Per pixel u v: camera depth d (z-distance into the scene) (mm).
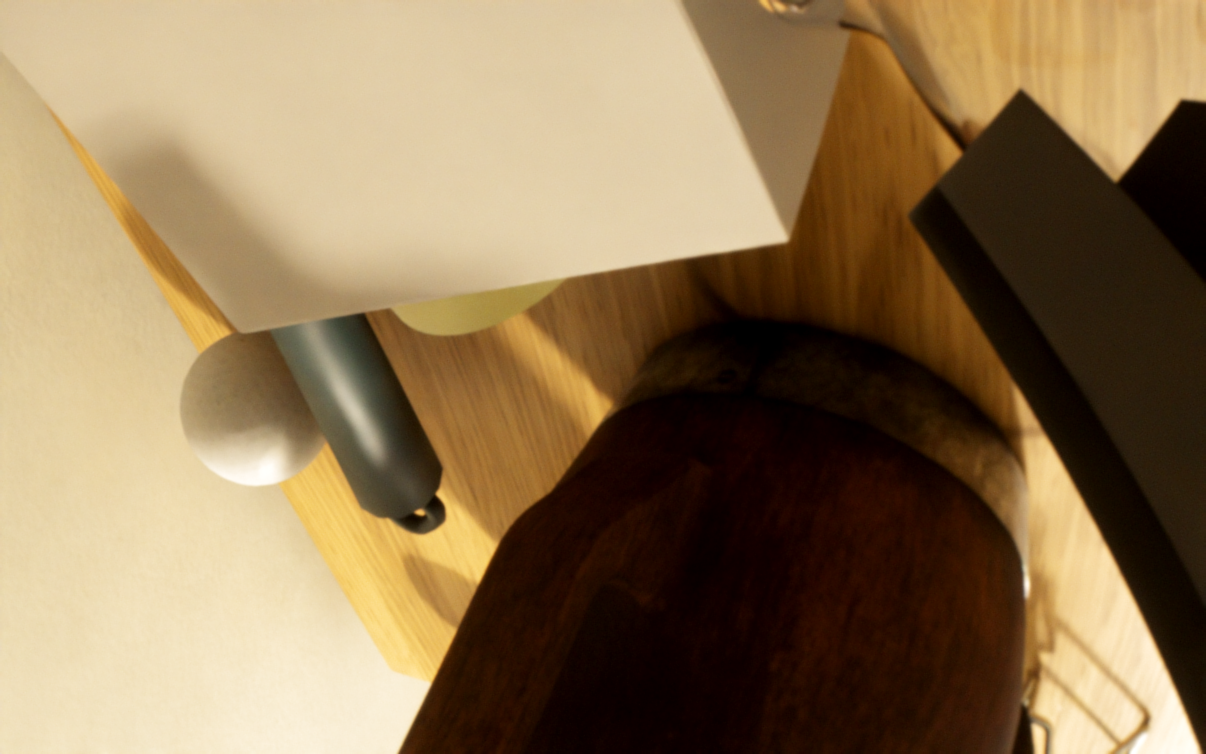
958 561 309
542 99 199
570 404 427
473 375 439
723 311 356
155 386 530
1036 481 344
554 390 425
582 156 204
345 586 619
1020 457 341
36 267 469
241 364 450
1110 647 383
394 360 453
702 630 307
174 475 551
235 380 449
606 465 327
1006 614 315
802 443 321
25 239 462
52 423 491
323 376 395
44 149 460
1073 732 432
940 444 322
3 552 485
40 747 522
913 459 318
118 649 546
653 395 357
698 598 309
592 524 302
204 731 604
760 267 338
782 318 349
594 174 206
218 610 593
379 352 401
